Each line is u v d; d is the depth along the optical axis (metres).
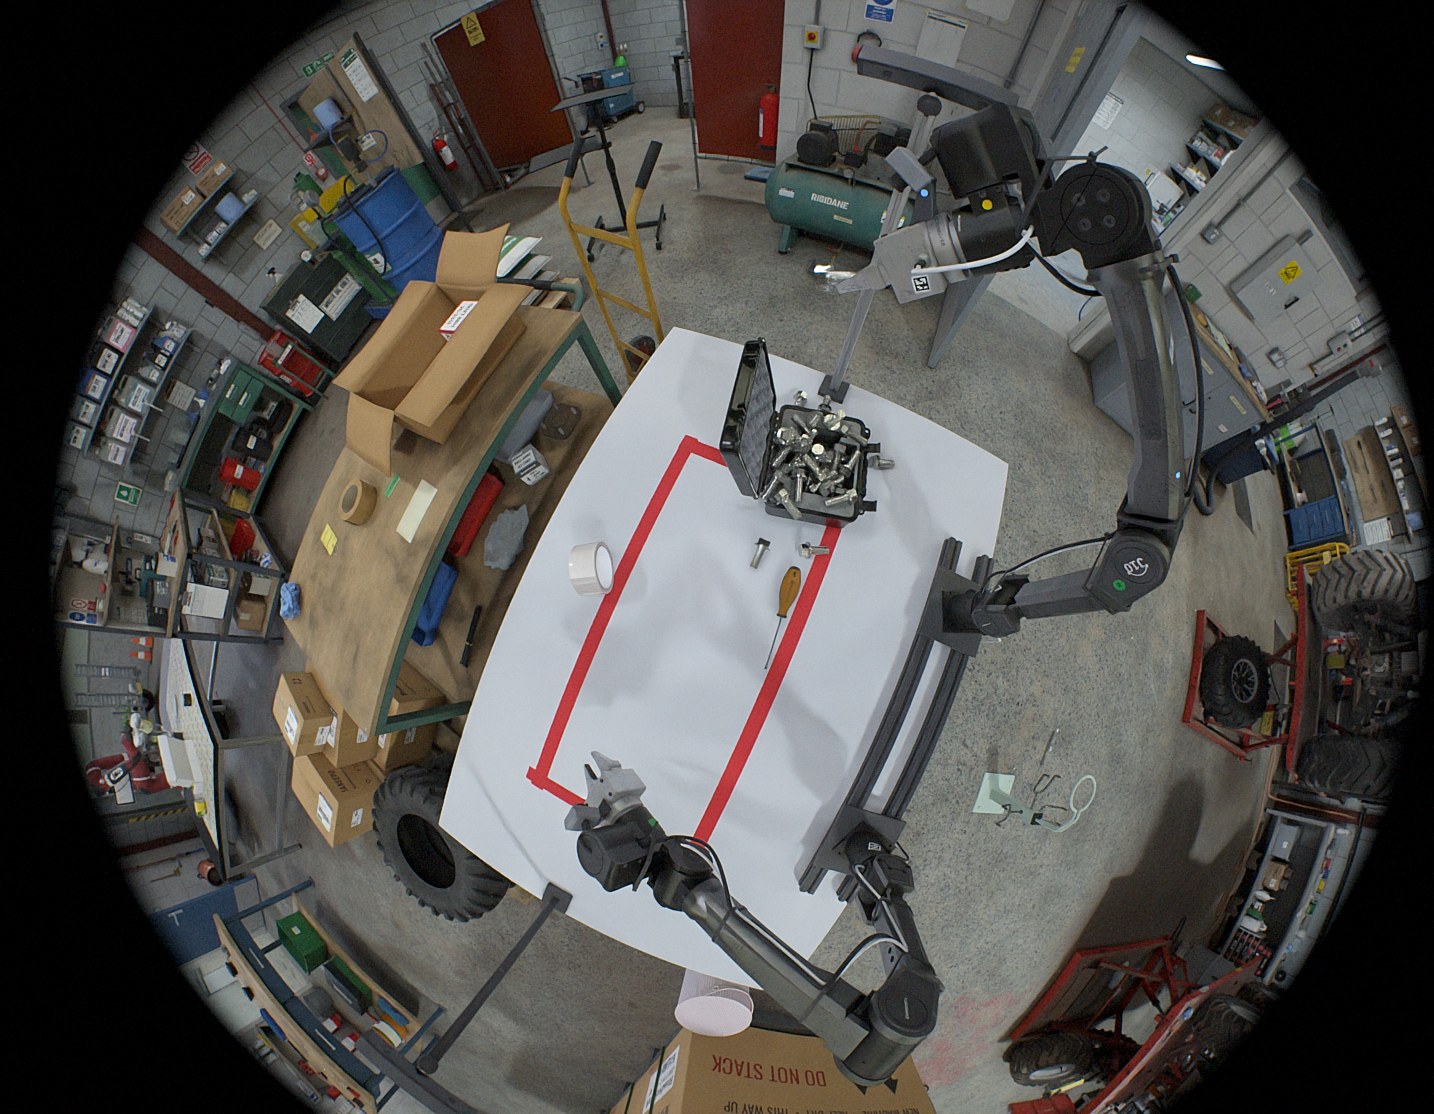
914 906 1.136
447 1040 0.134
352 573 0.555
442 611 0.905
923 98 0.158
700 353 0.745
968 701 1.326
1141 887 0.997
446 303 0.599
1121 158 1.180
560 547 0.660
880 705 0.600
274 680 1.306
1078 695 1.306
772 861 0.544
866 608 0.634
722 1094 0.511
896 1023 0.131
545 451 1.012
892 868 0.387
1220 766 1.107
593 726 0.596
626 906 0.520
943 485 0.679
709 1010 0.775
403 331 0.534
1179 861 0.989
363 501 0.548
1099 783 1.202
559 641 0.625
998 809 1.214
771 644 0.624
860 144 1.214
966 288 1.264
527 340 0.655
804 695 0.606
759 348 0.464
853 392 0.722
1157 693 1.276
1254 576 1.389
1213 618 1.278
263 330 1.123
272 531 1.533
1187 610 1.364
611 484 0.683
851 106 1.000
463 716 1.191
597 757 0.457
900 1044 0.116
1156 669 1.305
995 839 1.187
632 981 1.054
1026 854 1.155
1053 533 1.467
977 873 1.154
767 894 0.529
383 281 1.532
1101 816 1.158
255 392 1.142
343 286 1.443
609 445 0.700
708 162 2.191
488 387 0.631
